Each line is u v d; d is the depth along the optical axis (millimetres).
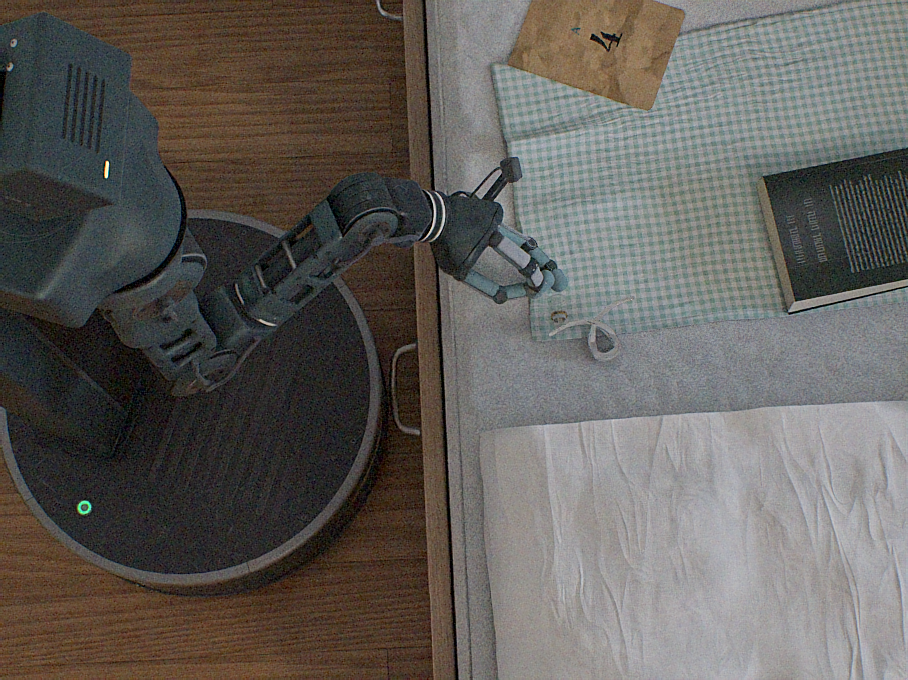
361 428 2087
